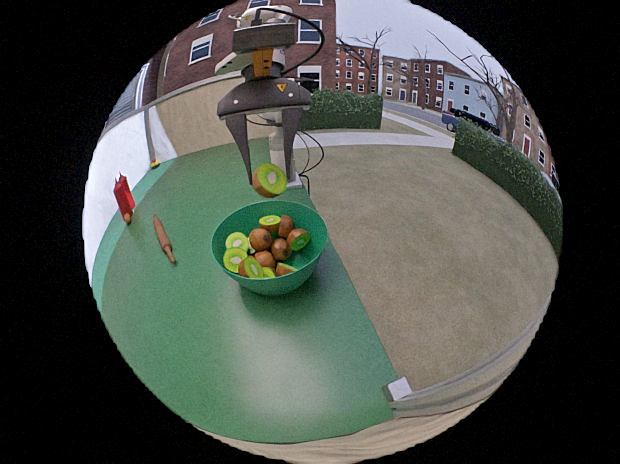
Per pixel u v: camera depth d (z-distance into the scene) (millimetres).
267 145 1324
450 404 93
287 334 361
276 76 249
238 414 204
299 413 227
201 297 410
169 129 1182
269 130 1517
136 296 363
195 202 747
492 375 60
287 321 385
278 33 128
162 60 950
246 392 251
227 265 393
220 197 771
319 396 259
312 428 200
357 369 302
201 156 1256
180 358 273
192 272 467
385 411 222
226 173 964
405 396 224
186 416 135
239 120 263
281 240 490
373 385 272
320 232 469
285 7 184
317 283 464
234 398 234
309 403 246
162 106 1018
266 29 120
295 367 306
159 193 840
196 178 943
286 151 300
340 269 497
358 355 325
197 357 288
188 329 336
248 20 186
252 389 258
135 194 869
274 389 265
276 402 243
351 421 212
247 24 199
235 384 260
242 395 244
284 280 344
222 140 1432
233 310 394
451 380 133
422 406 151
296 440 171
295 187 812
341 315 398
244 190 811
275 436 174
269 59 194
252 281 331
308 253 514
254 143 1390
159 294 392
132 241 540
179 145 1306
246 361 305
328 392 266
